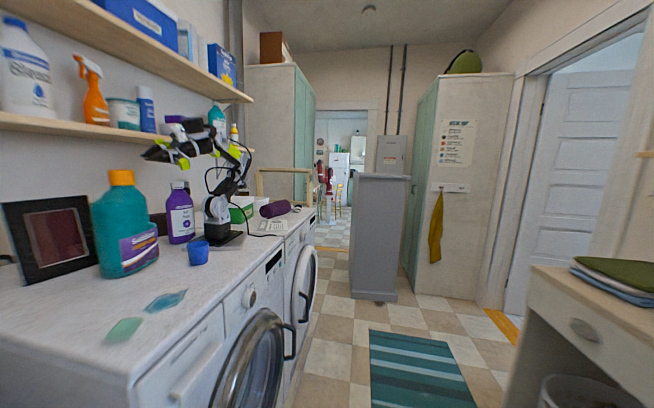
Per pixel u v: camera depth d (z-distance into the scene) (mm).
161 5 902
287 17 2282
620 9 1059
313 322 1872
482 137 1971
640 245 950
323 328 1806
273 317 803
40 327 413
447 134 2023
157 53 926
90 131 680
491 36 2271
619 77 1545
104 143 954
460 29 2389
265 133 1953
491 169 1998
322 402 1236
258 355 937
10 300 487
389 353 1570
